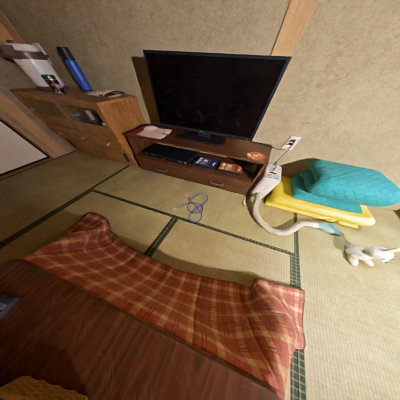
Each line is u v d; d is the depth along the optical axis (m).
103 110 0.869
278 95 0.753
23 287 0.377
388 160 0.845
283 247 0.864
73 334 0.318
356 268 0.792
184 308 0.505
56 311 0.345
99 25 0.752
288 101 0.761
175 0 0.593
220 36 0.639
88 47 0.863
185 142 0.927
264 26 0.574
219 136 1.001
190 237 0.886
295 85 0.696
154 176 1.329
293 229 0.910
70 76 1.082
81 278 0.439
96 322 0.334
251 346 0.380
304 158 1.017
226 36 0.633
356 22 0.500
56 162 1.426
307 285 0.719
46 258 0.485
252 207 1.038
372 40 0.519
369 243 0.911
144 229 0.913
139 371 0.285
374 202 0.748
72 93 0.981
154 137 0.944
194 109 0.813
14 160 1.257
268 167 1.042
